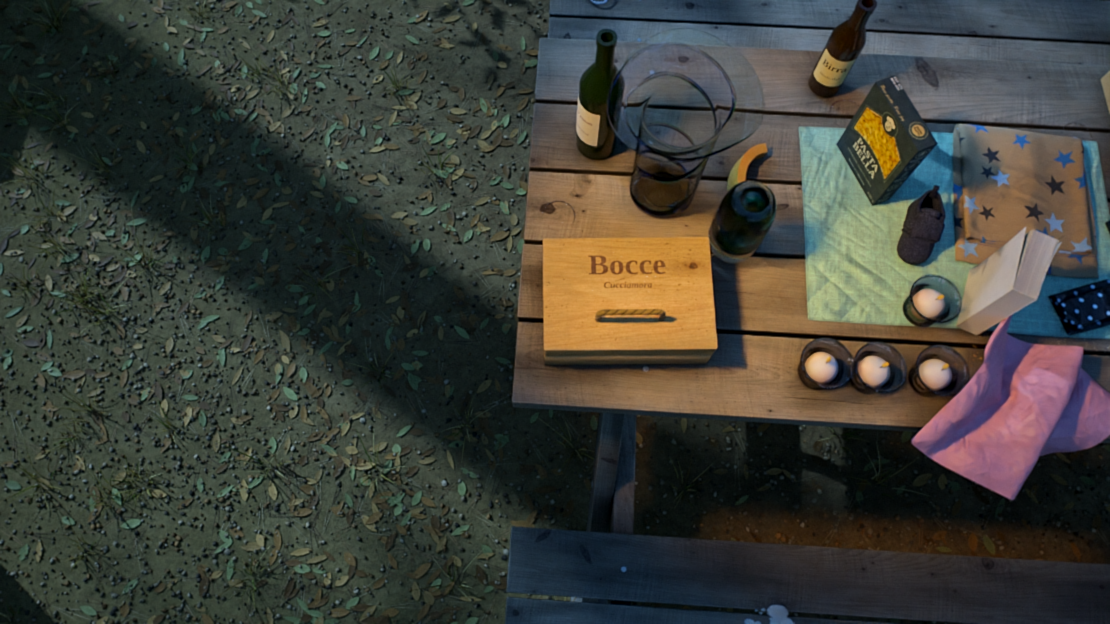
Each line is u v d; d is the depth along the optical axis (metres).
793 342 1.333
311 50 2.431
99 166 2.269
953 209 1.406
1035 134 1.435
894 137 1.277
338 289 2.174
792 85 1.497
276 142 2.327
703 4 1.927
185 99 2.382
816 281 1.367
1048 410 1.235
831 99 1.486
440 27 2.450
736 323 1.346
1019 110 1.472
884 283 1.363
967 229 1.375
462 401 2.064
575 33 1.905
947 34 1.894
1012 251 1.221
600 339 1.247
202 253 2.212
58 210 2.268
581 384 1.316
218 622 1.896
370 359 2.101
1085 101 1.476
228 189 2.276
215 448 2.035
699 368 1.321
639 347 1.242
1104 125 1.459
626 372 1.321
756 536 1.942
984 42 1.878
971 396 1.229
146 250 2.176
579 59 1.524
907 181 1.425
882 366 1.253
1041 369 1.274
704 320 1.255
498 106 2.355
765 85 1.498
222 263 2.202
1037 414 1.237
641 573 1.502
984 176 1.416
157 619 1.902
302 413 2.060
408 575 1.927
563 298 1.271
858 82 1.497
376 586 1.920
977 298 1.290
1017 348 1.319
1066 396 1.240
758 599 1.483
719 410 1.298
